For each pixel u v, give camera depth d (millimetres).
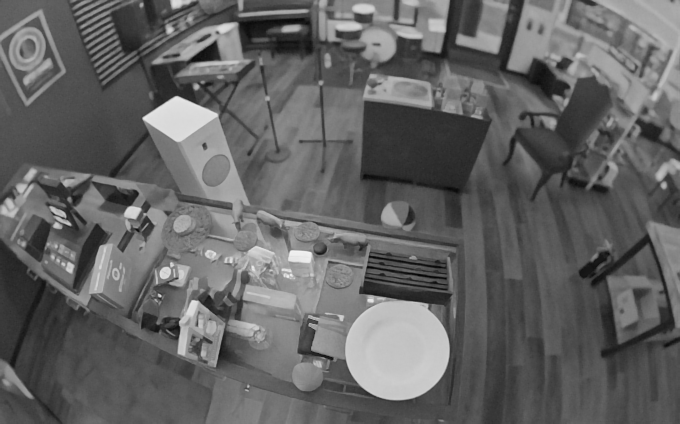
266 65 4023
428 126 1876
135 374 1391
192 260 1175
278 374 1095
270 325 1235
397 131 1972
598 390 1209
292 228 2139
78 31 1536
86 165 2136
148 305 760
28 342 1336
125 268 832
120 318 760
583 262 1868
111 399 1244
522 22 3306
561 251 1949
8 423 480
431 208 2244
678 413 778
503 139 2845
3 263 1216
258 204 2285
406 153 2111
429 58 4190
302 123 2966
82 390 1227
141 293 1035
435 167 2152
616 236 2005
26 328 1387
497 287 1802
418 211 2226
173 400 1325
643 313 1296
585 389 1242
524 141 2153
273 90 3467
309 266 1067
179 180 1409
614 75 1784
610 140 1905
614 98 1689
